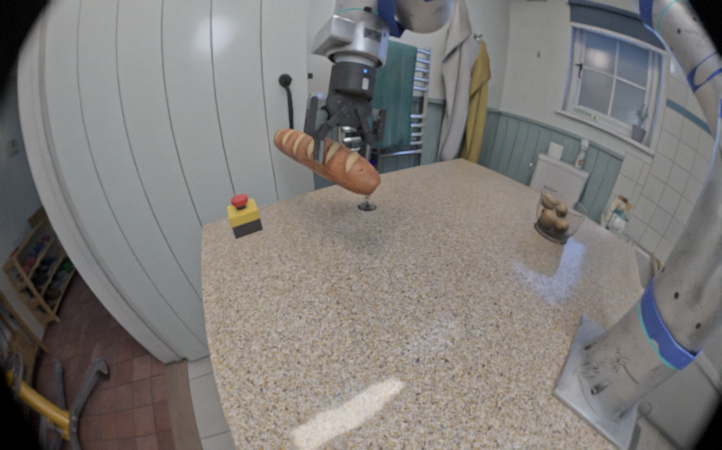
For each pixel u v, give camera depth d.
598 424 0.112
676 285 0.072
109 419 0.329
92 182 0.297
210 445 0.490
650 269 0.647
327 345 0.263
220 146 0.519
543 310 0.295
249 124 0.539
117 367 0.581
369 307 0.317
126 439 0.311
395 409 0.197
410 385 0.221
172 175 0.466
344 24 0.223
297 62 0.517
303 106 0.602
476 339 0.267
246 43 0.410
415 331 0.283
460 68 0.905
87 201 0.300
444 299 0.329
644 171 0.636
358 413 0.193
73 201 0.261
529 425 0.155
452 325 0.289
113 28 0.147
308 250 0.420
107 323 0.762
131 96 0.290
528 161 1.394
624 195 0.808
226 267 0.367
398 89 0.754
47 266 0.533
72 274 0.944
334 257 0.406
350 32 0.232
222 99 0.458
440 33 0.836
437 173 0.807
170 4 0.220
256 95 0.507
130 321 0.543
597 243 0.455
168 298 0.599
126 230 0.423
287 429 0.170
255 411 0.180
